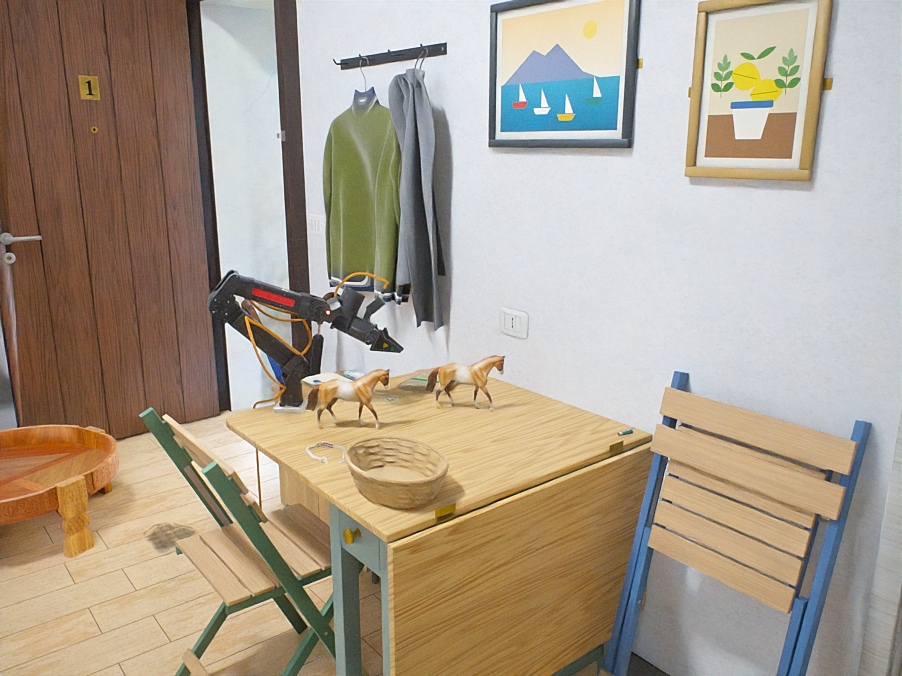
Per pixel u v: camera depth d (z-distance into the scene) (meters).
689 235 1.692
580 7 1.819
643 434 1.856
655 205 1.751
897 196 1.345
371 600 2.428
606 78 1.792
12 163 3.193
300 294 1.974
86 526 2.715
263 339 1.943
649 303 1.808
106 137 3.415
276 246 4.099
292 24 2.895
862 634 1.524
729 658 1.790
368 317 2.008
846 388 1.470
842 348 1.464
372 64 2.549
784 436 1.514
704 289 1.684
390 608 1.411
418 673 1.480
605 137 1.823
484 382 1.982
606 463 1.735
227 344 4.036
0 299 3.264
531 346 2.158
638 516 1.861
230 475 1.561
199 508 3.038
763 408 1.616
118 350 3.636
